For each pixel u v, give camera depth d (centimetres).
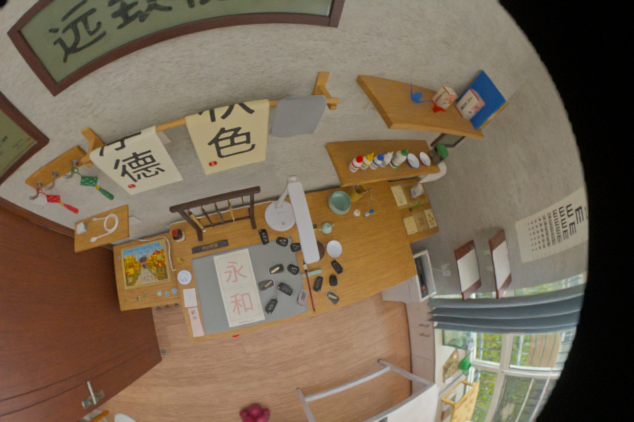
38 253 58.8
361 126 60.5
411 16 17.4
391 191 108.7
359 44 29.0
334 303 93.8
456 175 84.9
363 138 68.0
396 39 25.3
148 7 15.8
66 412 41.4
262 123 42.1
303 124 43.4
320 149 72.2
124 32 18.4
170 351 156.7
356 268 98.8
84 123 33.5
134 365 112.2
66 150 37.7
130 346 116.1
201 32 24.4
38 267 57.5
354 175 65.3
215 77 35.5
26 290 47.6
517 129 28.4
